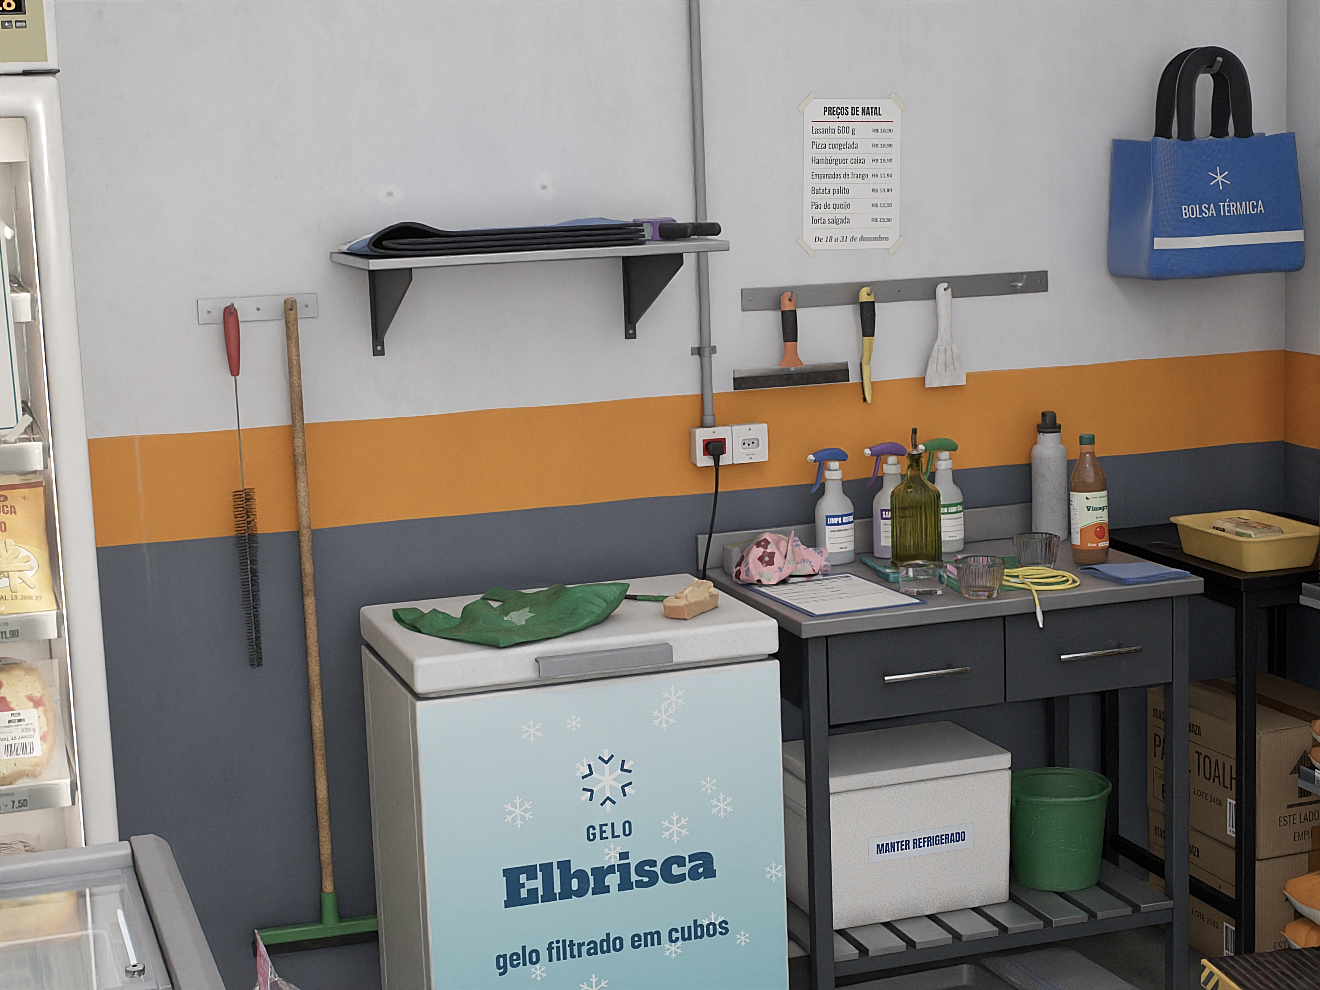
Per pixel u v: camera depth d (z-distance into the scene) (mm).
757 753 4002
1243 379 4863
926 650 4098
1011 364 4679
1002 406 4686
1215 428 4858
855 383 4572
